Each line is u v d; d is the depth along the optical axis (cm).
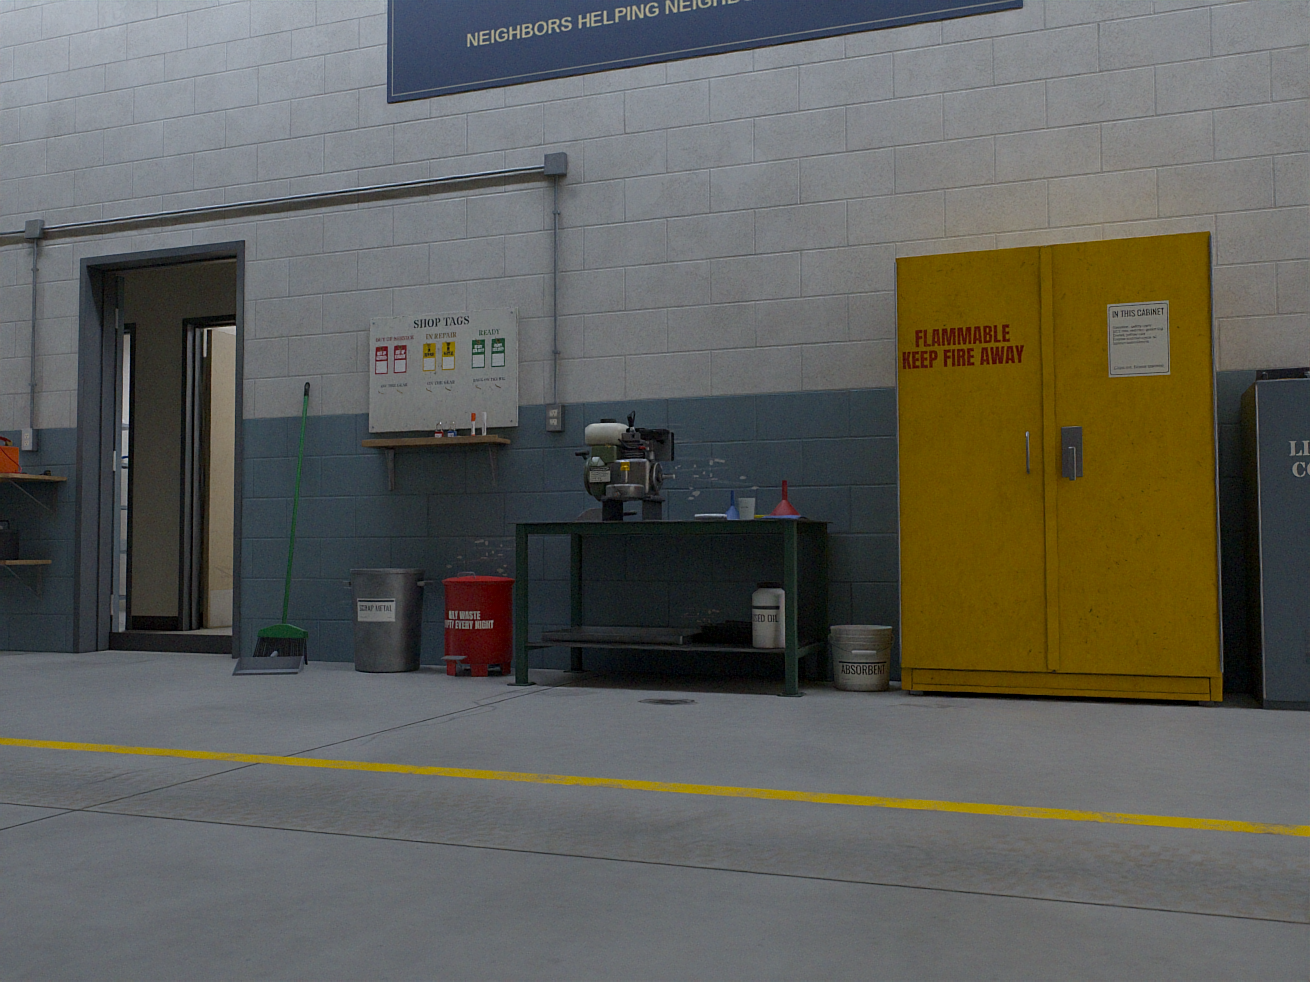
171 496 836.3
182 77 645.6
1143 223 476.2
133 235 652.6
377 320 594.5
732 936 173.2
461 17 587.0
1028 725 376.7
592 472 517.3
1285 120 460.2
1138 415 426.8
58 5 678.3
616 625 546.2
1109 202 480.9
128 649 667.2
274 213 621.1
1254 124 463.9
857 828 239.5
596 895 193.9
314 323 609.7
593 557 551.5
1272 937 171.9
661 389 543.5
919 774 296.2
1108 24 483.9
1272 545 412.4
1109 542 428.3
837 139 520.3
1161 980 155.1
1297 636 408.6
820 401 518.1
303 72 618.5
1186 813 251.9
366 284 600.0
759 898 192.0
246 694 464.7
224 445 862.3
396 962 162.9
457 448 578.3
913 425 453.9
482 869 209.9
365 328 599.1
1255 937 172.0
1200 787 279.0
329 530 601.4
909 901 190.0
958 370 449.0
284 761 317.3
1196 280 422.1
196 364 842.5
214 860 216.7
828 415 516.6
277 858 217.9
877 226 512.7
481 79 581.7
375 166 601.0
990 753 325.9
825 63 523.5
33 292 672.9
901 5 512.7
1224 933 173.8
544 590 559.3
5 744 346.7
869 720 388.9
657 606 539.8
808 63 526.2
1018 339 442.0
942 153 504.5
